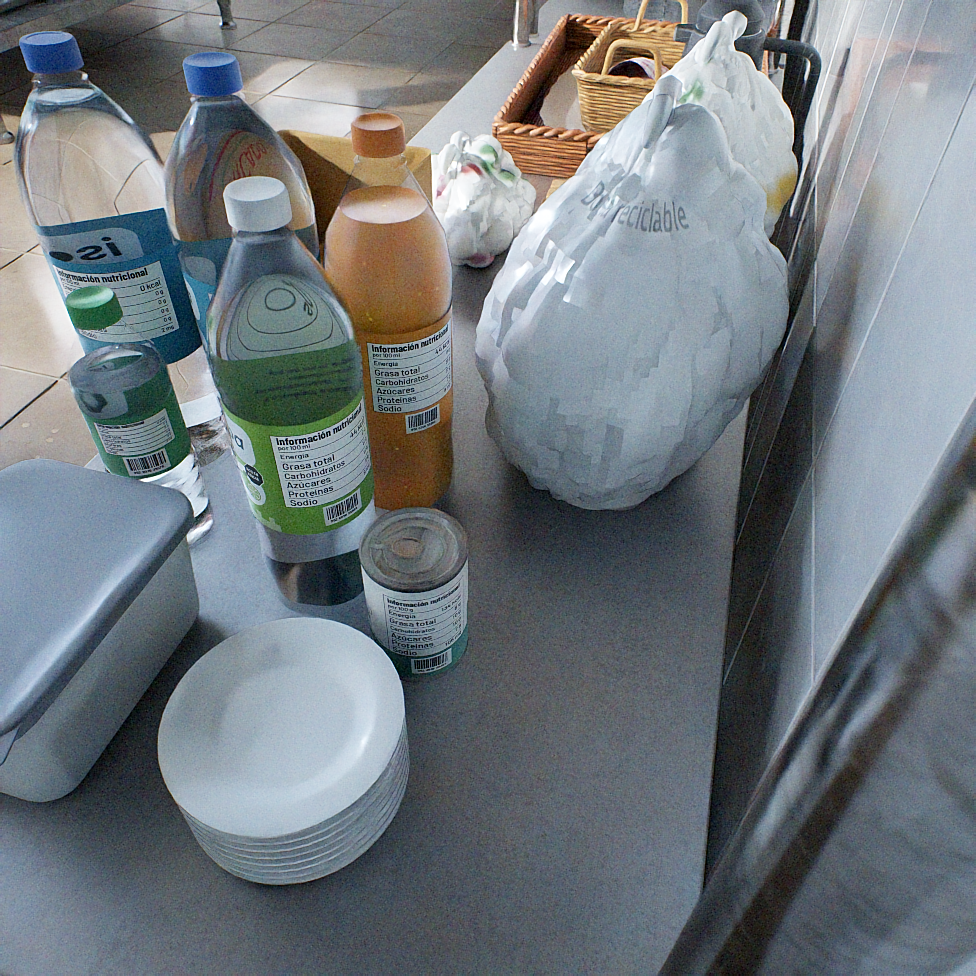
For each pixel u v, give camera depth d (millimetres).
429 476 656
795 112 1519
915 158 494
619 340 563
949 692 86
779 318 620
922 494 349
